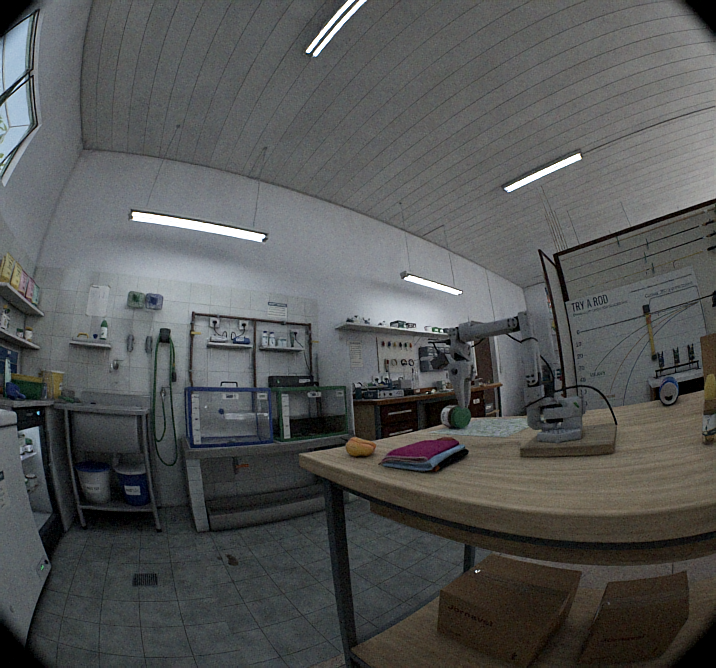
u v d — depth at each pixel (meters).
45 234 1.426
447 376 4.294
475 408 3.579
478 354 5.242
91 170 1.739
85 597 0.412
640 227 1.474
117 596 0.550
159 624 0.506
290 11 1.094
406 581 1.045
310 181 3.136
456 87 1.840
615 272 1.703
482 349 5.376
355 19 1.221
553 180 2.943
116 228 1.935
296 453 2.642
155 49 1.047
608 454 0.301
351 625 0.513
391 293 3.918
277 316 2.831
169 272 2.239
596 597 0.398
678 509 0.099
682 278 1.179
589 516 0.174
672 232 1.224
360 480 0.455
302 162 2.800
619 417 0.489
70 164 1.496
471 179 3.143
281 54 1.474
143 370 1.950
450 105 2.057
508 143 2.455
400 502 0.377
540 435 0.436
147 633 0.419
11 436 0.500
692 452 0.163
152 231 2.169
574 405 0.409
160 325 2.111
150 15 0.716
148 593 0.679
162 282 2.175
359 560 1.289
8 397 0.608
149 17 0.729
